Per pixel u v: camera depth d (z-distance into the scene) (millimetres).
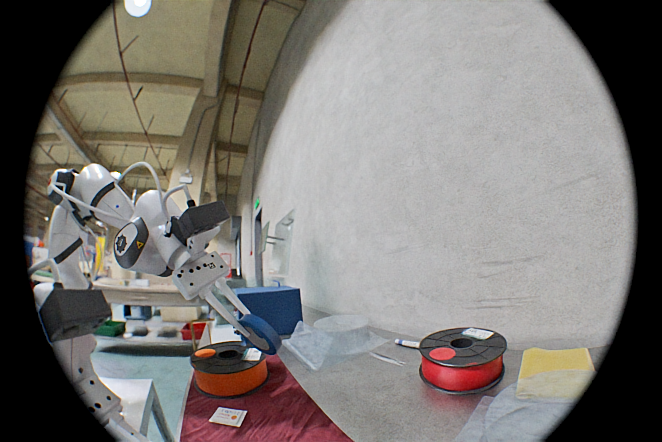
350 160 965
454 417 163
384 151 753
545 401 93
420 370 325
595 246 159
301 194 1537
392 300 674
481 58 357
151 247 266
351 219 936
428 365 288
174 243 262
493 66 333
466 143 451
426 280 558
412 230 624
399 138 681
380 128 773
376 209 787
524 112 291
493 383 197
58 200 184
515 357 238
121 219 231
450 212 503
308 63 1701
